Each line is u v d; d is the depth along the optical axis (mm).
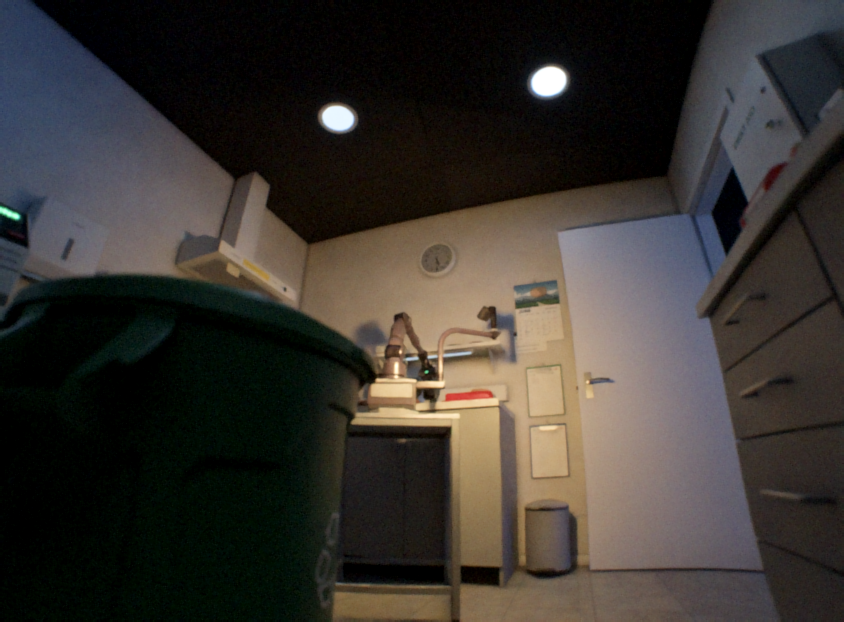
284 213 3164
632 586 1525
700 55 1714
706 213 2297
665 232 2324
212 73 1915
